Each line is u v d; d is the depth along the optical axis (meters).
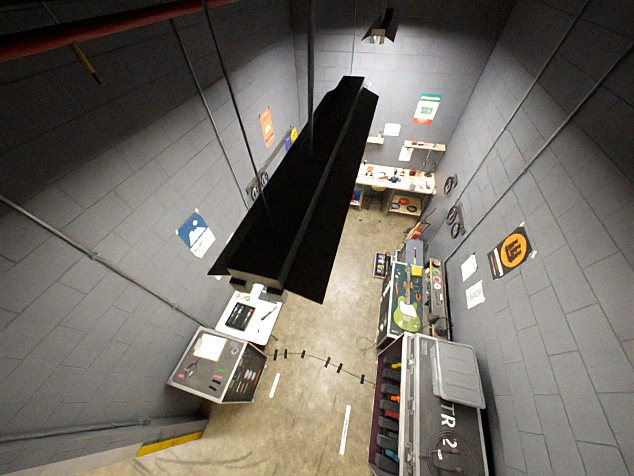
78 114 1.223
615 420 0.974
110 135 1.388
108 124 1.366
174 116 1.785
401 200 5.137
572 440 1.122
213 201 2.445
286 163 0.787
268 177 3.632
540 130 1.798
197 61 1.890
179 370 2.219
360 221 5.048
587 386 1.105
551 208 1.537
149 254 1.816
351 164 0.779
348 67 3.597
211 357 2.280
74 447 1.369
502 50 2.734
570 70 1.619
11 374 1.172
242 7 2.280
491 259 2.089
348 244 4.651
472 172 2.866
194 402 2.866
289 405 2.995
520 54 2.318
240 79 2.474
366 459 2.659
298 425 2.865
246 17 2.368
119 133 1.433
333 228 0.600
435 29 3.003
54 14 1.067
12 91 0.993
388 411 2.573
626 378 0.966
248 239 0.489
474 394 1.493
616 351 1.020
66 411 1.458
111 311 1.611
